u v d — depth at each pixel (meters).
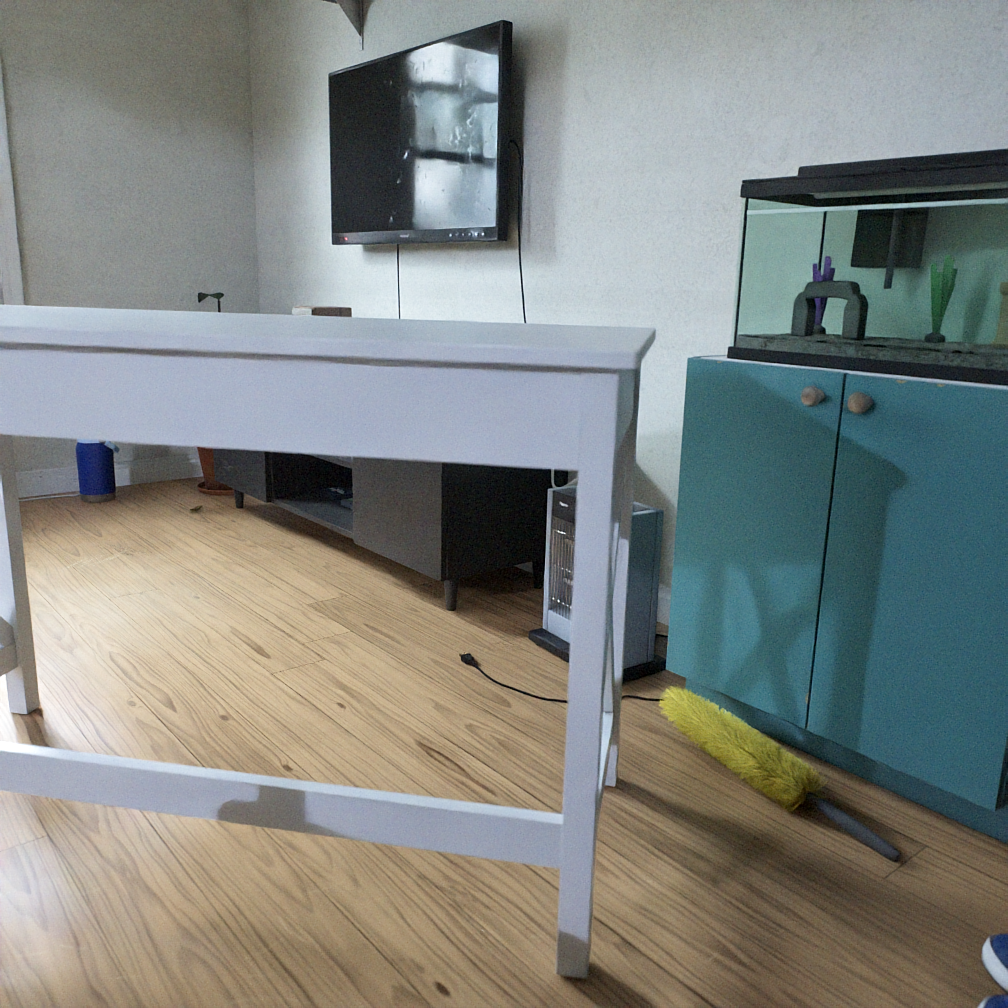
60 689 1.846
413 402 0.990
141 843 1.357
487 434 0.983
